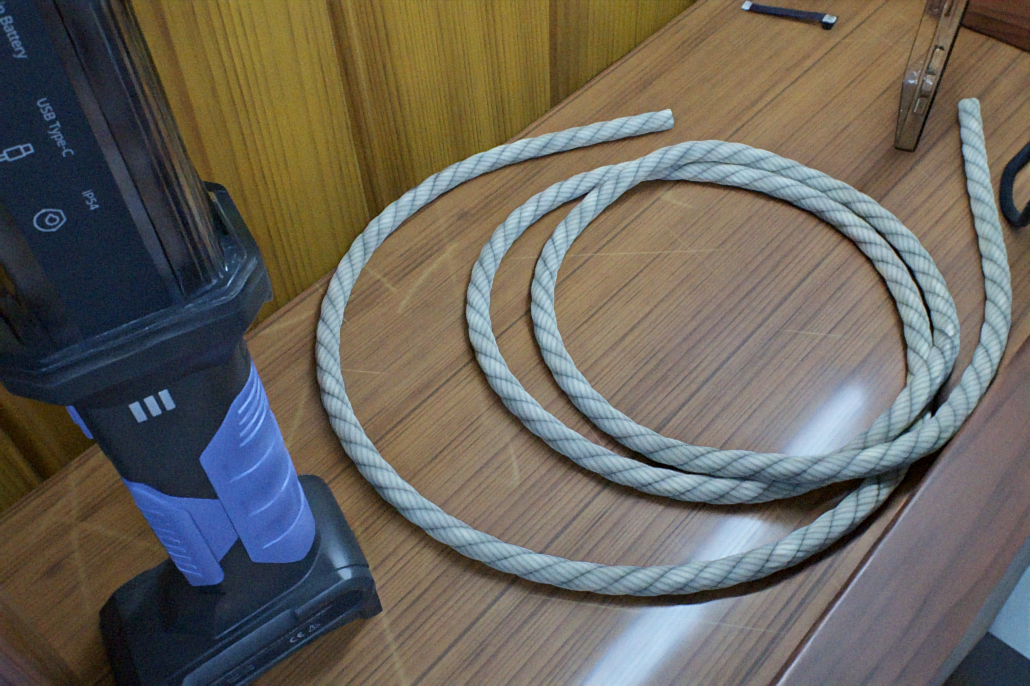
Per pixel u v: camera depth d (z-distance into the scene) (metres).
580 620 0.359
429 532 0.377
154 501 0.267
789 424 0.410
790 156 0.516
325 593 0.326
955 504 0.364
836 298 0.453
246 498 0.282
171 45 0.370
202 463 0.262
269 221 0.458
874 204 0.476
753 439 0.406
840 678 0.325
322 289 0.467
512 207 0.498
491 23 0.506
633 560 0.373
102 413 0.232
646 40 0.586
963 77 0.553
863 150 0.517
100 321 0.213
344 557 0.333
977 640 0.155
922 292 0.454
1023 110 0.534
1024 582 0.153
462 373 0.432
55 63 0.170
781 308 0.450
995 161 0.508
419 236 0.487
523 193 0.505
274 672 0.350
